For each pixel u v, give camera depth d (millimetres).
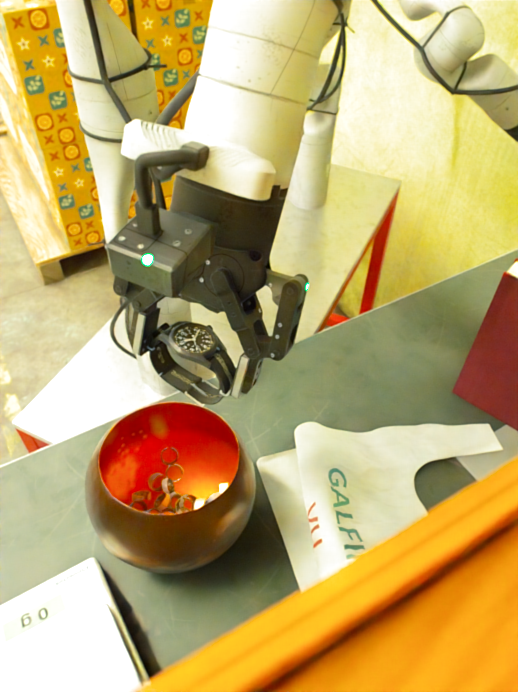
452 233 1520
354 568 130
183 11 1853
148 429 641
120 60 550
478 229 1431
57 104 1848
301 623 121
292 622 121
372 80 1573
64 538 624
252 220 340
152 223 284
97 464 526
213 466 660
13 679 481
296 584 594
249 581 595
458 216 1477
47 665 490
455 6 757
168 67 1955
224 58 302
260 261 365
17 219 2405
